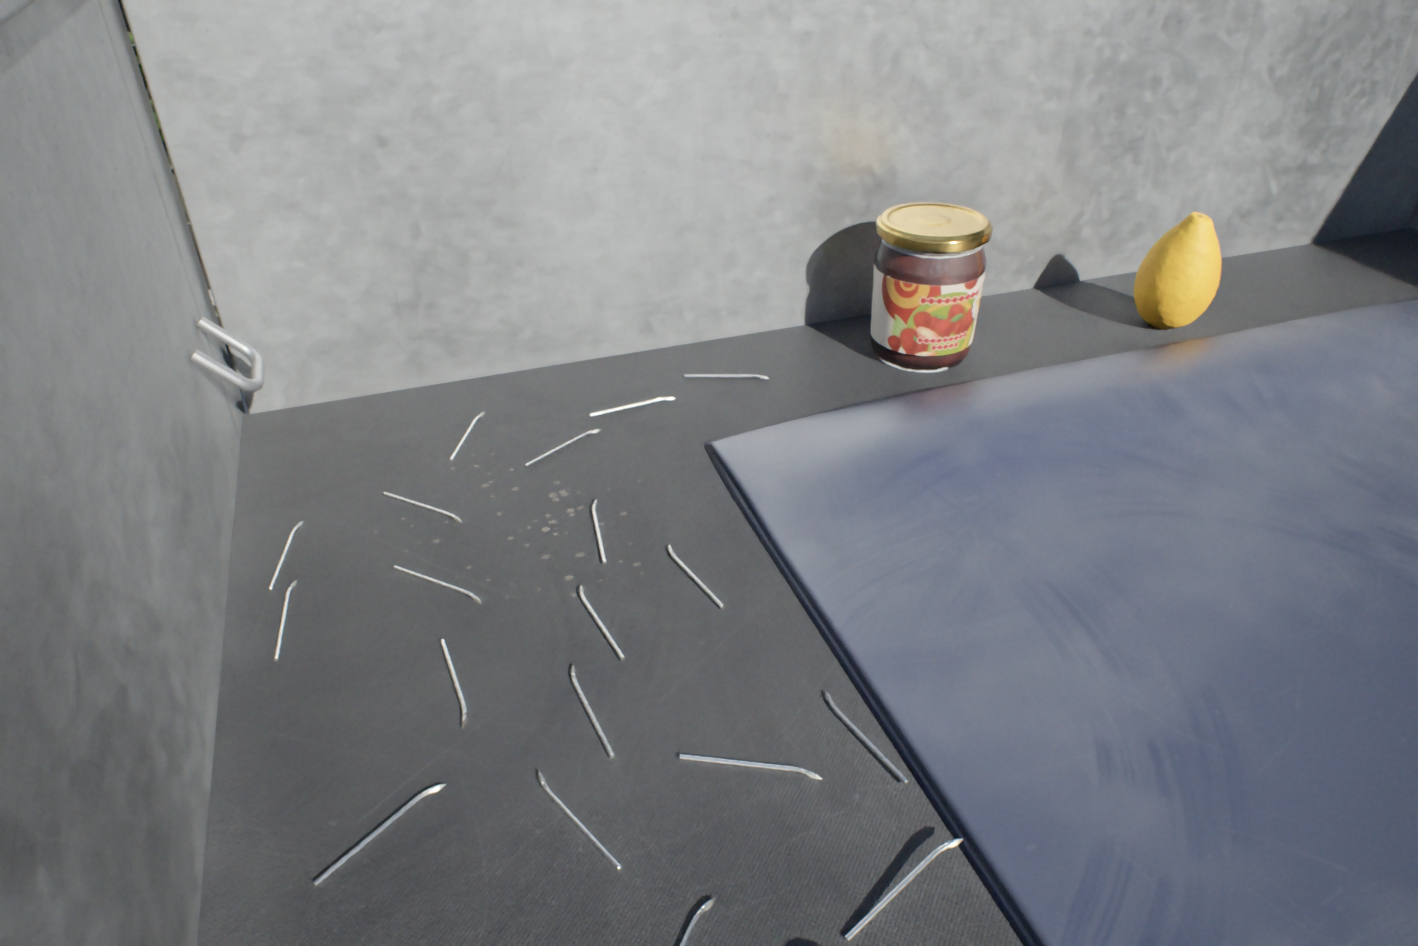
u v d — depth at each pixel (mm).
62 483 340
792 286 823
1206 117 872
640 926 387
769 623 532
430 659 511
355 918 391
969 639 514
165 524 459
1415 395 715
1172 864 403
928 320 738
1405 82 927
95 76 497
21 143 368
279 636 523
